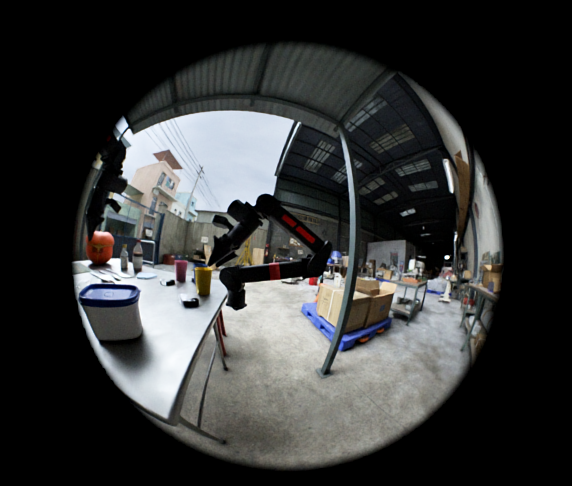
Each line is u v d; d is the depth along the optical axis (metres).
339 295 1.154
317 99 0.456
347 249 8.446
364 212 9.086
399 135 1.816
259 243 6.595
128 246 1.428
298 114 0.668
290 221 0.350
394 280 1.531
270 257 6.791
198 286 0.360
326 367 0.617
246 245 4.010
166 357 0.078
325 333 1.221
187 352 0.113
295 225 0.349
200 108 0.381
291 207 7.059
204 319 0.229
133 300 0.078
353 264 0.627
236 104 0.480
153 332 0.105
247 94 0.372
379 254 7.775
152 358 0.057
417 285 1.094
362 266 6.308
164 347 0.093
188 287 0.397
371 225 9.414
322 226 7.751
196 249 5.271
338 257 6.008
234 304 0.325
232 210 0.327
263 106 0.562
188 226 5.316
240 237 0.310
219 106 0.450
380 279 5.924
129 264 0.345
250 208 0.354
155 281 0.322
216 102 0.383
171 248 4.014
